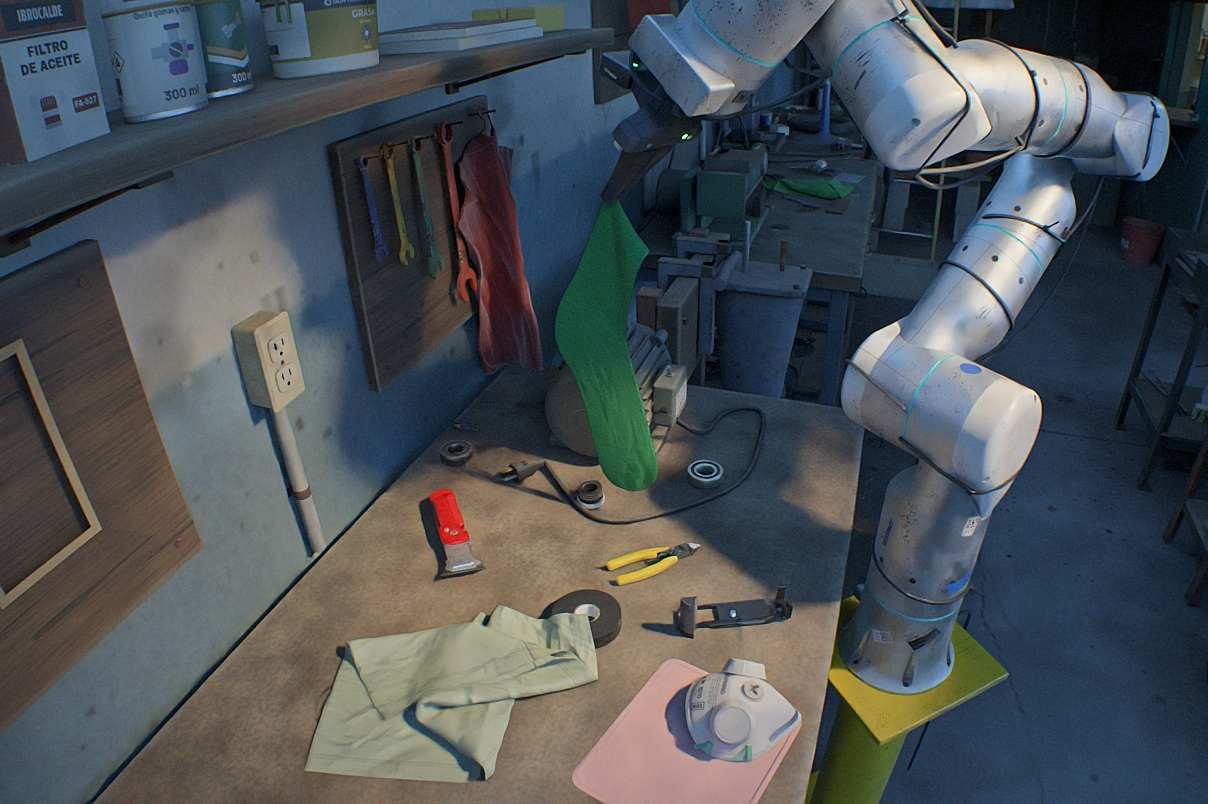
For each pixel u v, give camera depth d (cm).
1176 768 142.5
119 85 46.6
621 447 96.8
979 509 75.1
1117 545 210.9
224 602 84.3
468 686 75.6
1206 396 232.9
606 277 86.6
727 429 121.8
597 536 100.1
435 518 103.1
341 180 91.4
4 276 52.8
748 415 125.2
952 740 158.7
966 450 70.2
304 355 93.2
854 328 352.9
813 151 288.1
